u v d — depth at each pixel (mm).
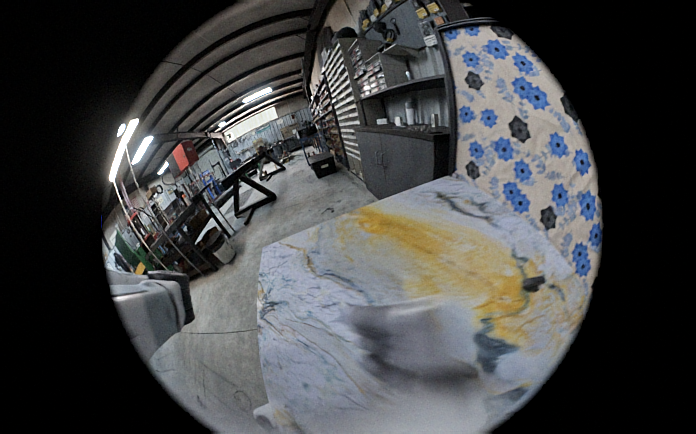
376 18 390
